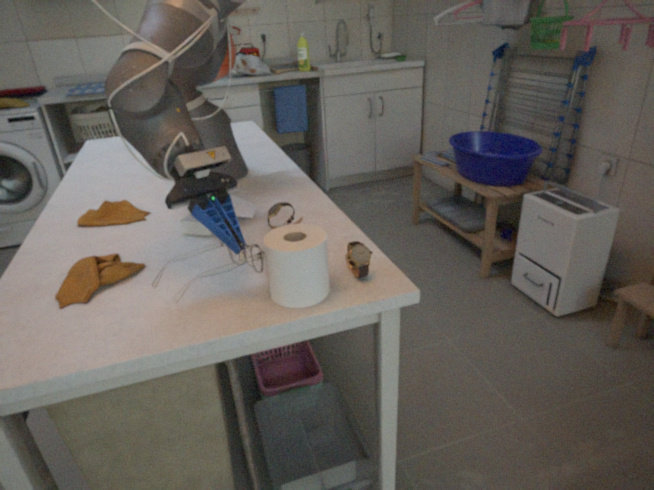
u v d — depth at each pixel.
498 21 2.220
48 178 2.903
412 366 1.793
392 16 3.790
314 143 3.692
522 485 1.325
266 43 3.576
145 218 1.191
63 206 1.310
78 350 0.716
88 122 3.008
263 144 1.819
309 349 1.691
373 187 3.643
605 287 2.191
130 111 0.736
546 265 1.992
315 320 0.768
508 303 2.131
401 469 1.394
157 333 0.743
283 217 1.143
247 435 0.979
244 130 2.070
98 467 0.938
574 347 1.836
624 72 1.959
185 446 0.982
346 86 3.323
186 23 0.816
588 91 2.146
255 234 1.063
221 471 1.060
